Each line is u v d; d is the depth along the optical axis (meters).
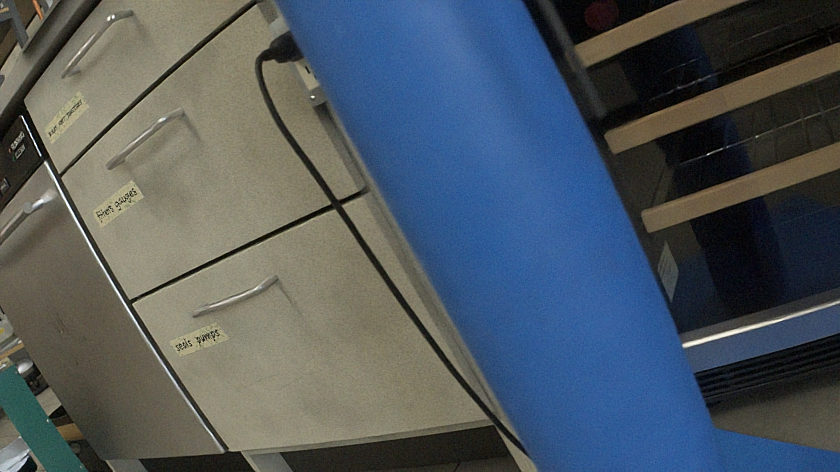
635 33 0.662
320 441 1.031
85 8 0.838
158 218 0.964
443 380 0.858
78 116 0.952
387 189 0.366
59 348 1.324
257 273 0.918
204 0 0.756
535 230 0.342
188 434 1.209
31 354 1.427
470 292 0.364
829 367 0.697
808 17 0.913
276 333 0.956
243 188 0.859
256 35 0.747
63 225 1.095
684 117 0.679
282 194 0.835
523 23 0.345
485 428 0.978
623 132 0.716
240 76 0.782
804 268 0.784
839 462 0.592
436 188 0.343
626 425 0.371
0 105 1.007
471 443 1.005
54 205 1.083
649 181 0.839
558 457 0.391
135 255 1.032
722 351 0.720
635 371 0.367
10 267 1.282
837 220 0.835
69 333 1.265
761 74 0.623
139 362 1.170
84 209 1.048
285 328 0.943
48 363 1.394
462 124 0.329
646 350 0.370
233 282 0.949
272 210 0.854
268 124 0.796
